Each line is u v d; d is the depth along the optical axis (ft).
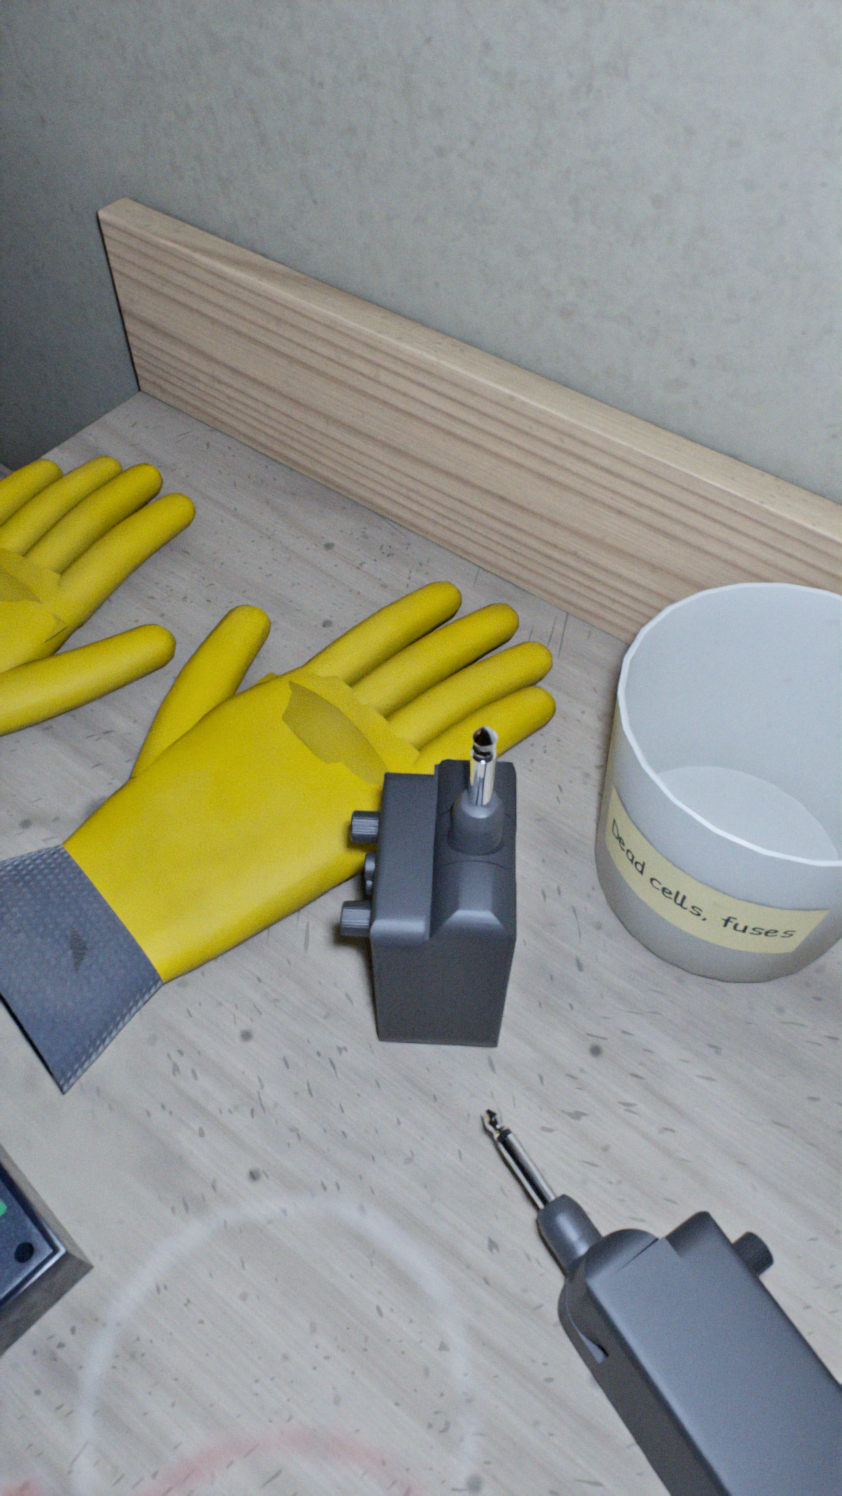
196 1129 1.110
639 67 1.042
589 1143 1.102
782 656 1.208
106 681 1.406
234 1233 1.049
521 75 1.123
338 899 1.273
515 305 1.328
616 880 1.193
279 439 1.718
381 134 1.284
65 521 1.550
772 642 1.196
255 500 1.709
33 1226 0.968
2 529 1.545
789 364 1.151
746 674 1.241
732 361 1.192
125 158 1.601
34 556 1.514
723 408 1.240
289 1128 1.111
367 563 1.621
